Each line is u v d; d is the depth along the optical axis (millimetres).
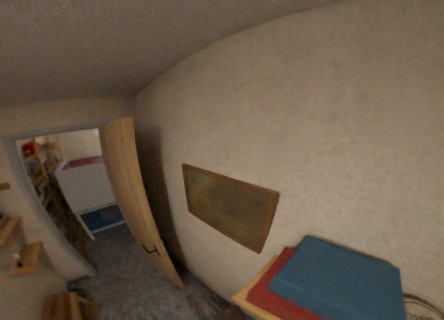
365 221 205
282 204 359
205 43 360
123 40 270
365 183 204
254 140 376
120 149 589
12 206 486
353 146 211
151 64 496
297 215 331
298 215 329
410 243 119
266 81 300
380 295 78
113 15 150
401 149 141
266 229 393
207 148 521
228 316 425
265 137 351
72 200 1384
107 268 1192
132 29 226
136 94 996
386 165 168
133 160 553
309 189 298
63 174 1269
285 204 352
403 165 142
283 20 194
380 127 163
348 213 235
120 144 572
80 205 1473
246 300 237
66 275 764
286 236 366
